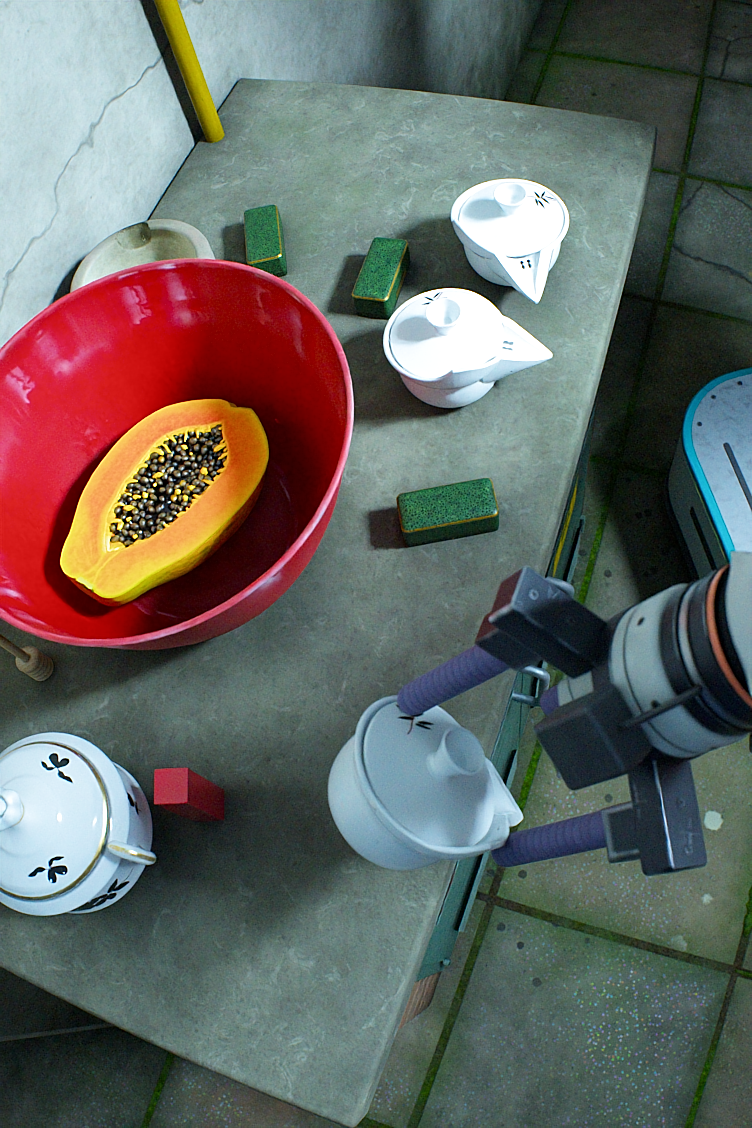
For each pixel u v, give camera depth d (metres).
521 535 0.642
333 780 0.458
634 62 2.053
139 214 0.835
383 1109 1.234
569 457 0.662
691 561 1.412
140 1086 1.298
